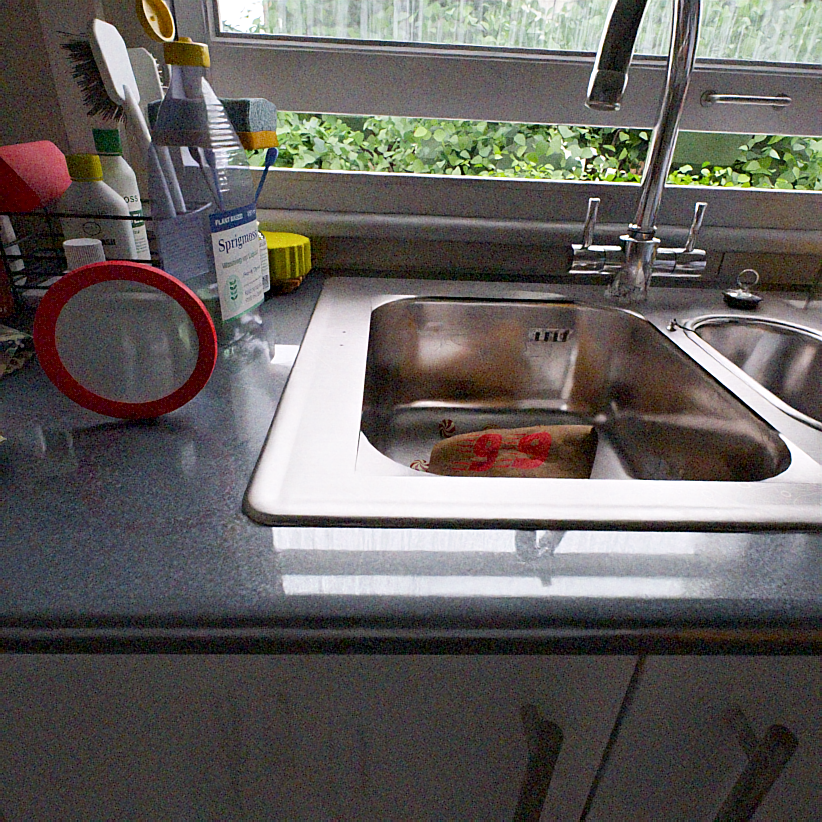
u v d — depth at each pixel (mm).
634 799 384
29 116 700
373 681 313
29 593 265
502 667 311
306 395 447
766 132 775
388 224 745
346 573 284
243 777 356
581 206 778
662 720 340
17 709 316
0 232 617
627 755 357
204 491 338
